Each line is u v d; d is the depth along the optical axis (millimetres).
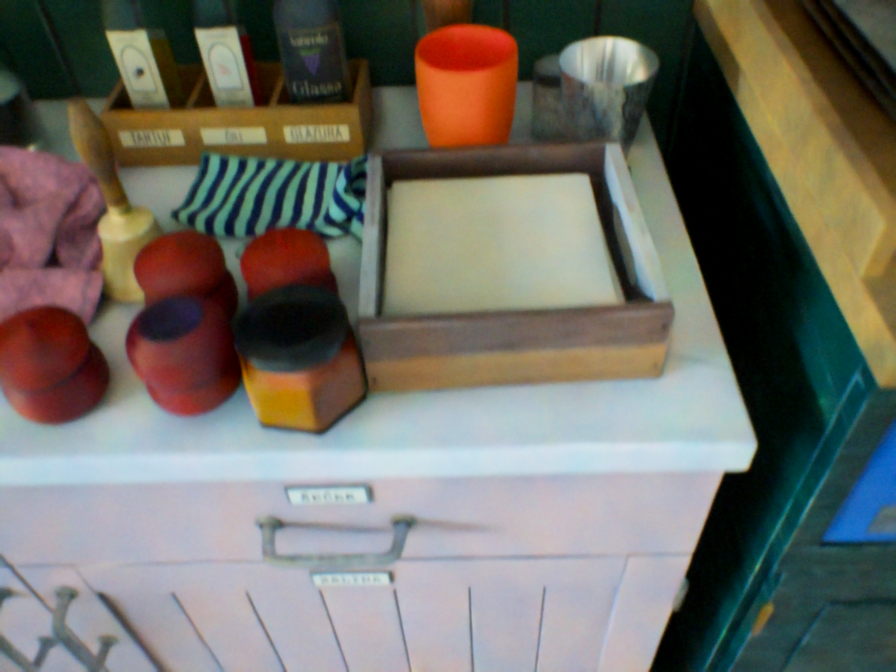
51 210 644
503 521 628
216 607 759
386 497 603
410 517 620
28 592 724
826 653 763
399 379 551
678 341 585
